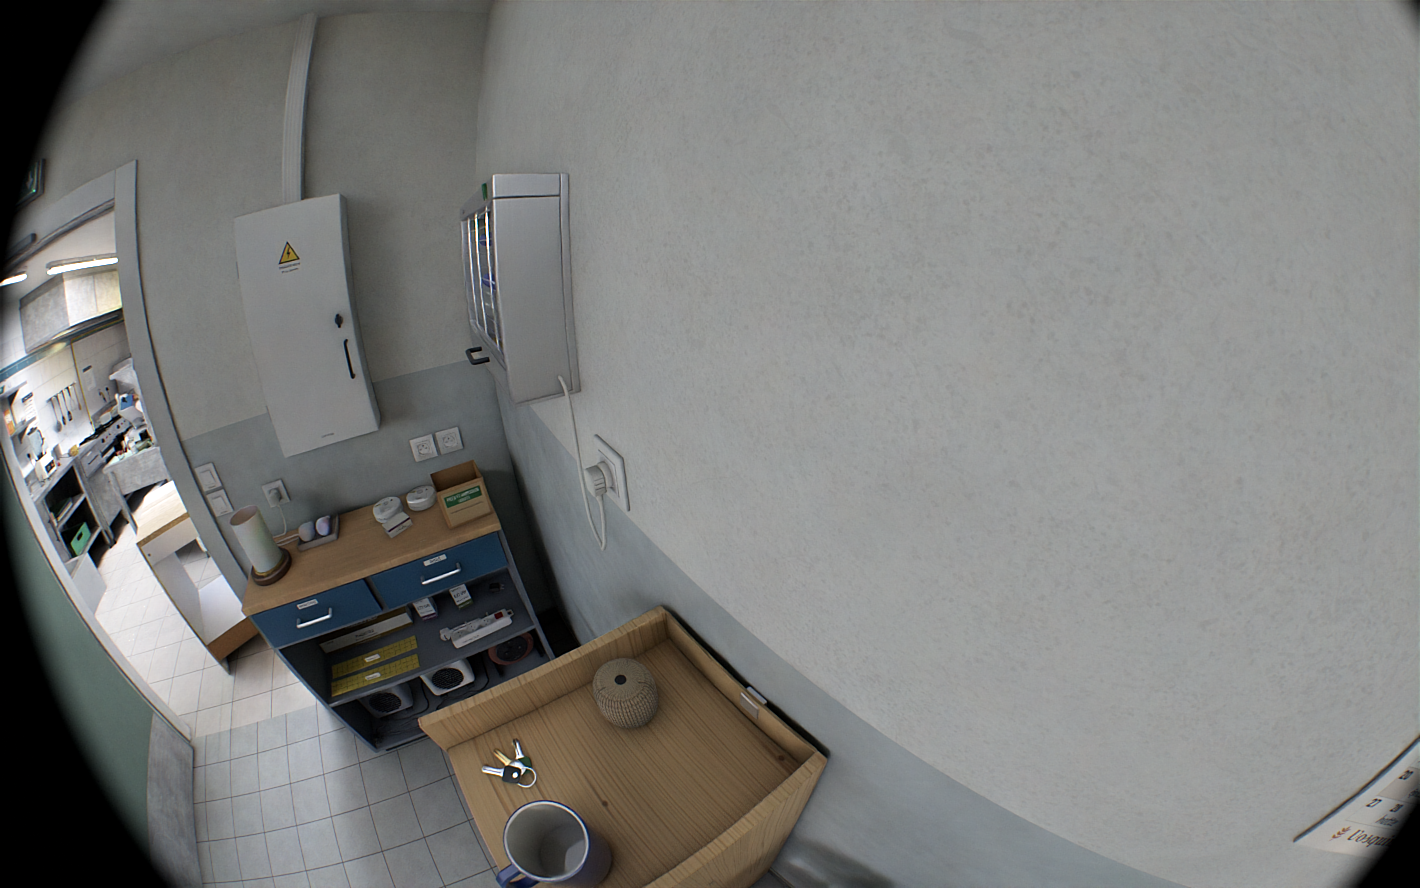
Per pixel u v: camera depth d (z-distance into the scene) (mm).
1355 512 51
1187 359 109
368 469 998
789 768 367
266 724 632
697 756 376
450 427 1189
